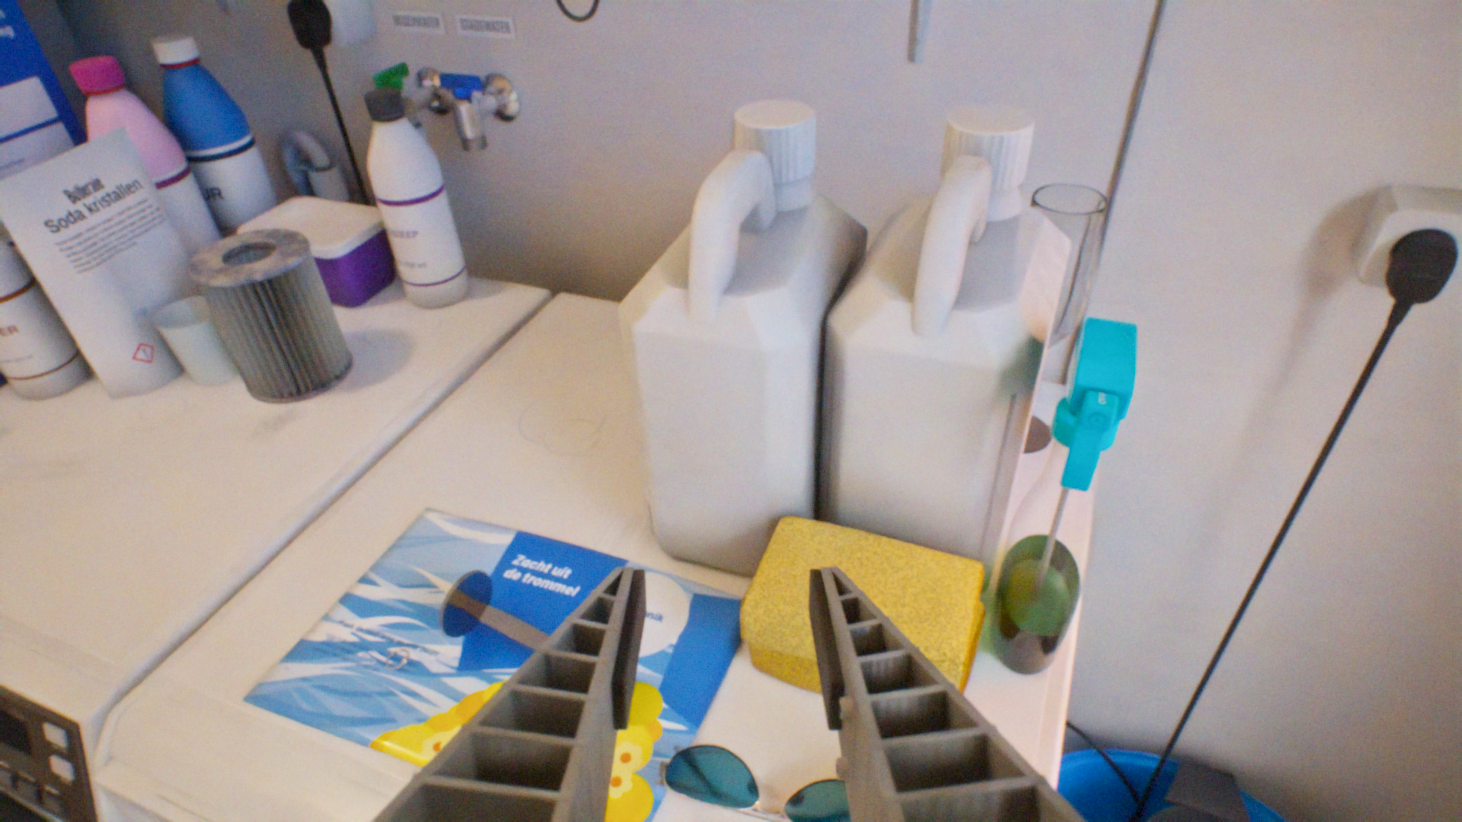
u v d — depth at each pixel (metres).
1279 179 0.715
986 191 0.511
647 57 0.874
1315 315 0.768
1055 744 0.530
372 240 0.971
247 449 0.797
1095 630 1.102
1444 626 0.902
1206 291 0.793
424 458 0.773
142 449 0.805
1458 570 0.858
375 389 0.860
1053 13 0.708
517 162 1.020
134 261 0.836
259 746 0.558
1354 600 0.926
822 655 0.128
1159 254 0.790
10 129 0.856
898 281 0.508
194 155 0.961
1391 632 0.932
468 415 0.819
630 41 0.871
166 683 0.600
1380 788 1.071
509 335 0.942
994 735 0.100
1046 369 0.907
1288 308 0.773
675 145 0.922
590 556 0.665
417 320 0.960
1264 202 0.730
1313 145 0.691
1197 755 1.166
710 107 0.879
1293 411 0.828
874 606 0.133
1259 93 0.684
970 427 0.507
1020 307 0.487
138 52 1.162
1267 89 0.681
